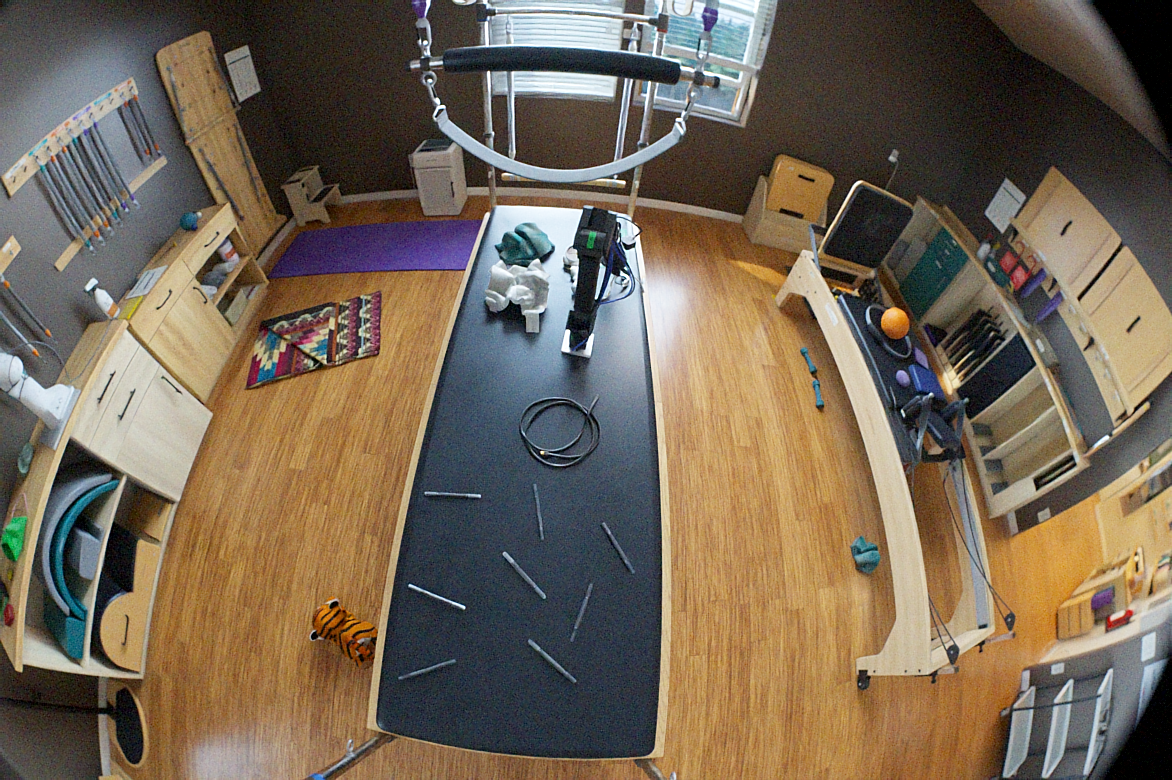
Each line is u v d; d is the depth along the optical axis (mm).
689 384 1919
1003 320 1514
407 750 1004
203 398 1713
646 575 837
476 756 1015
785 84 1737
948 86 1109
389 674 691
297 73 1821
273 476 1586
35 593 499
